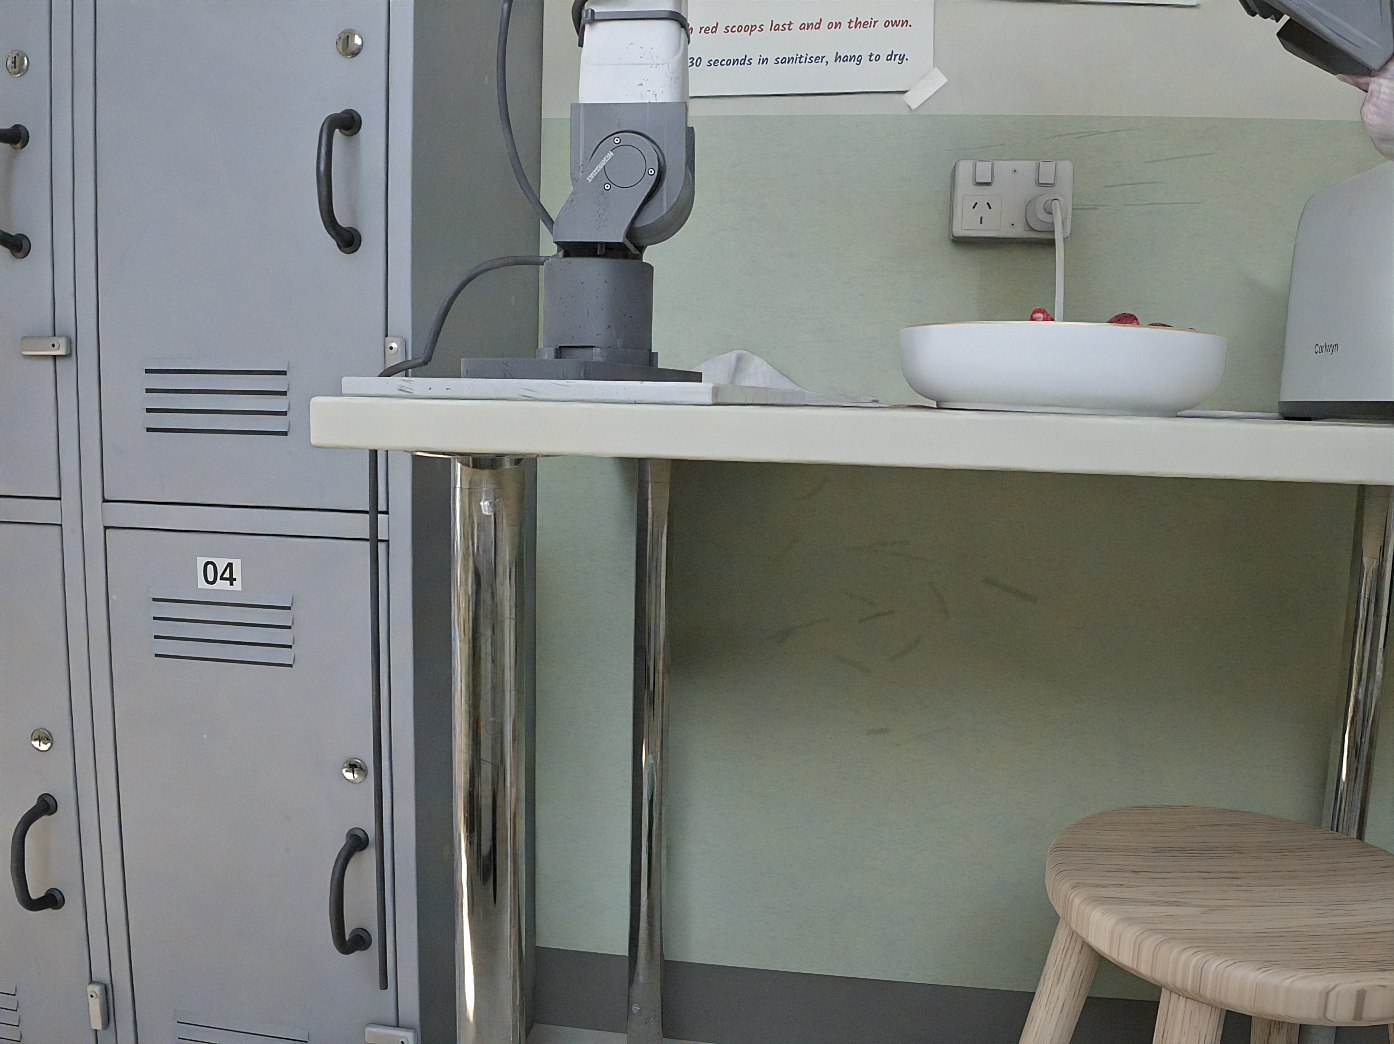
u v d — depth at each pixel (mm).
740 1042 1202
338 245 806
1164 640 1085
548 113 1115
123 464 857
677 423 483
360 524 833
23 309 855
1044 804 1122
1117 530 1080
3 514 880
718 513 1137
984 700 1119
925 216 1072
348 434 507
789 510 1126
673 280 1116
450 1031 950
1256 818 755
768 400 579
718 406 482
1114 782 1109
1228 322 1041
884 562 1118
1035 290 1065
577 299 571
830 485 1117
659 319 1122
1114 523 1079
